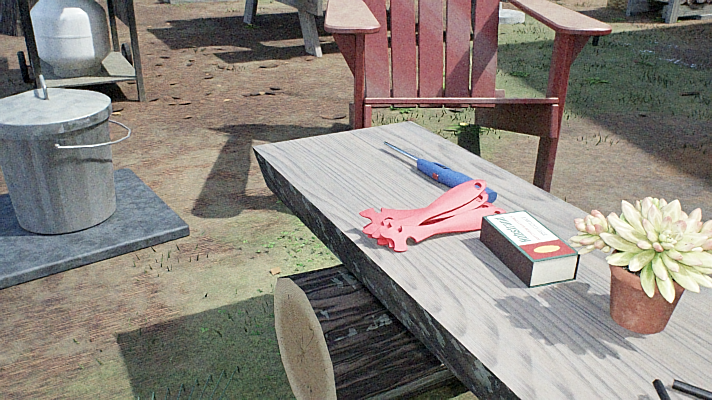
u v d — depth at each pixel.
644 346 0.639
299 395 1.141
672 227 0.612
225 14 4.994
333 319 0.985
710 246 0.627
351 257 0.875
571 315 0.686
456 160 1.094
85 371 1.221
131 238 1.632
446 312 0.687
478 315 0.683
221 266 1.577
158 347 1.289
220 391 1.177
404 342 1.017
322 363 0.999
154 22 4.657
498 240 0.787
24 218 1.632
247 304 1.431
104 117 1.607
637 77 3.384
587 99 2.986
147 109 2.739
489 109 2.379
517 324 0.670
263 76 3.281
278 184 1.085
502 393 0.605
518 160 2.261
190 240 1.695
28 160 1.535
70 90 1.646
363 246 0.816
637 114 2.768
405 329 1.024
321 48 3.926
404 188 0.983
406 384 1.038
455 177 0.972
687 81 3.323
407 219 0.832
